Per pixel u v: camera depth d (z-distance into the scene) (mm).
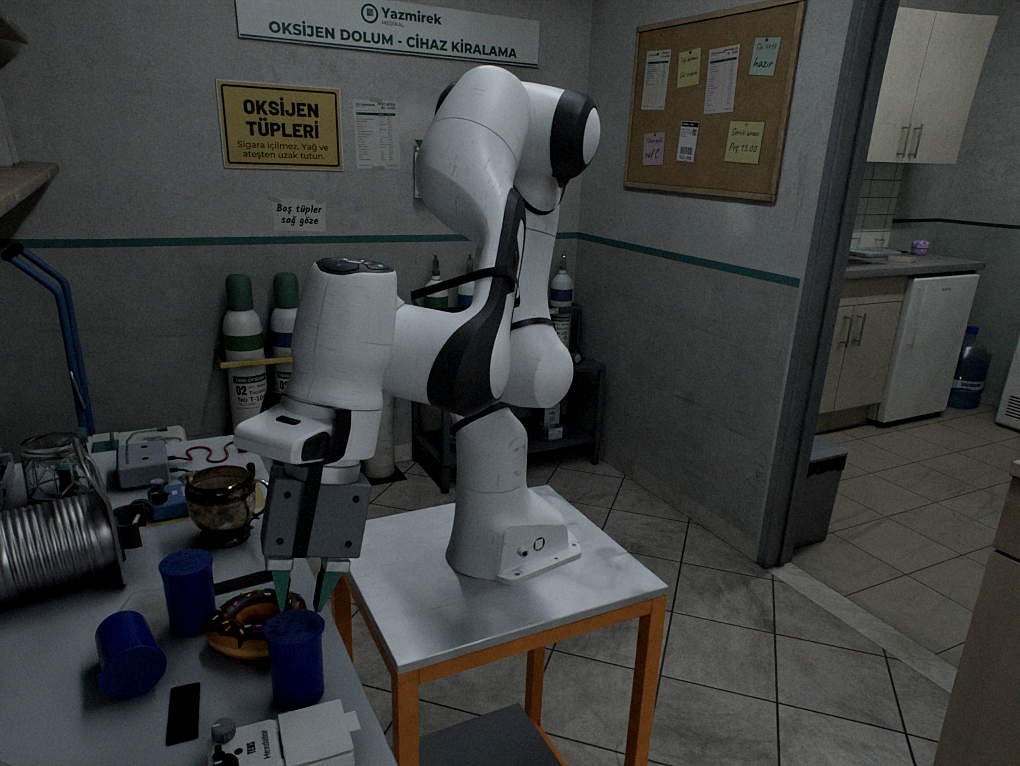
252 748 614
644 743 1215
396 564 1147
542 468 3380
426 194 797
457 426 1077
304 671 679
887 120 3736
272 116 2690
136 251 2626
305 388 627
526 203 979
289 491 642
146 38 2450
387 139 2912
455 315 702
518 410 3618
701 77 2603
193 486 926
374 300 627
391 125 2903
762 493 2600
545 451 3573
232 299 2698
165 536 980
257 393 2816
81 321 2614
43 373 2610
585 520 1306
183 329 2780
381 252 3042
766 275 2460
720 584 2528
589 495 3134
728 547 2769
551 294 3384
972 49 3855
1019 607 1388
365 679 2015
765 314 2485
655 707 1959
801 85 2247
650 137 2886
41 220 2470
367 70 2799
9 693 706
